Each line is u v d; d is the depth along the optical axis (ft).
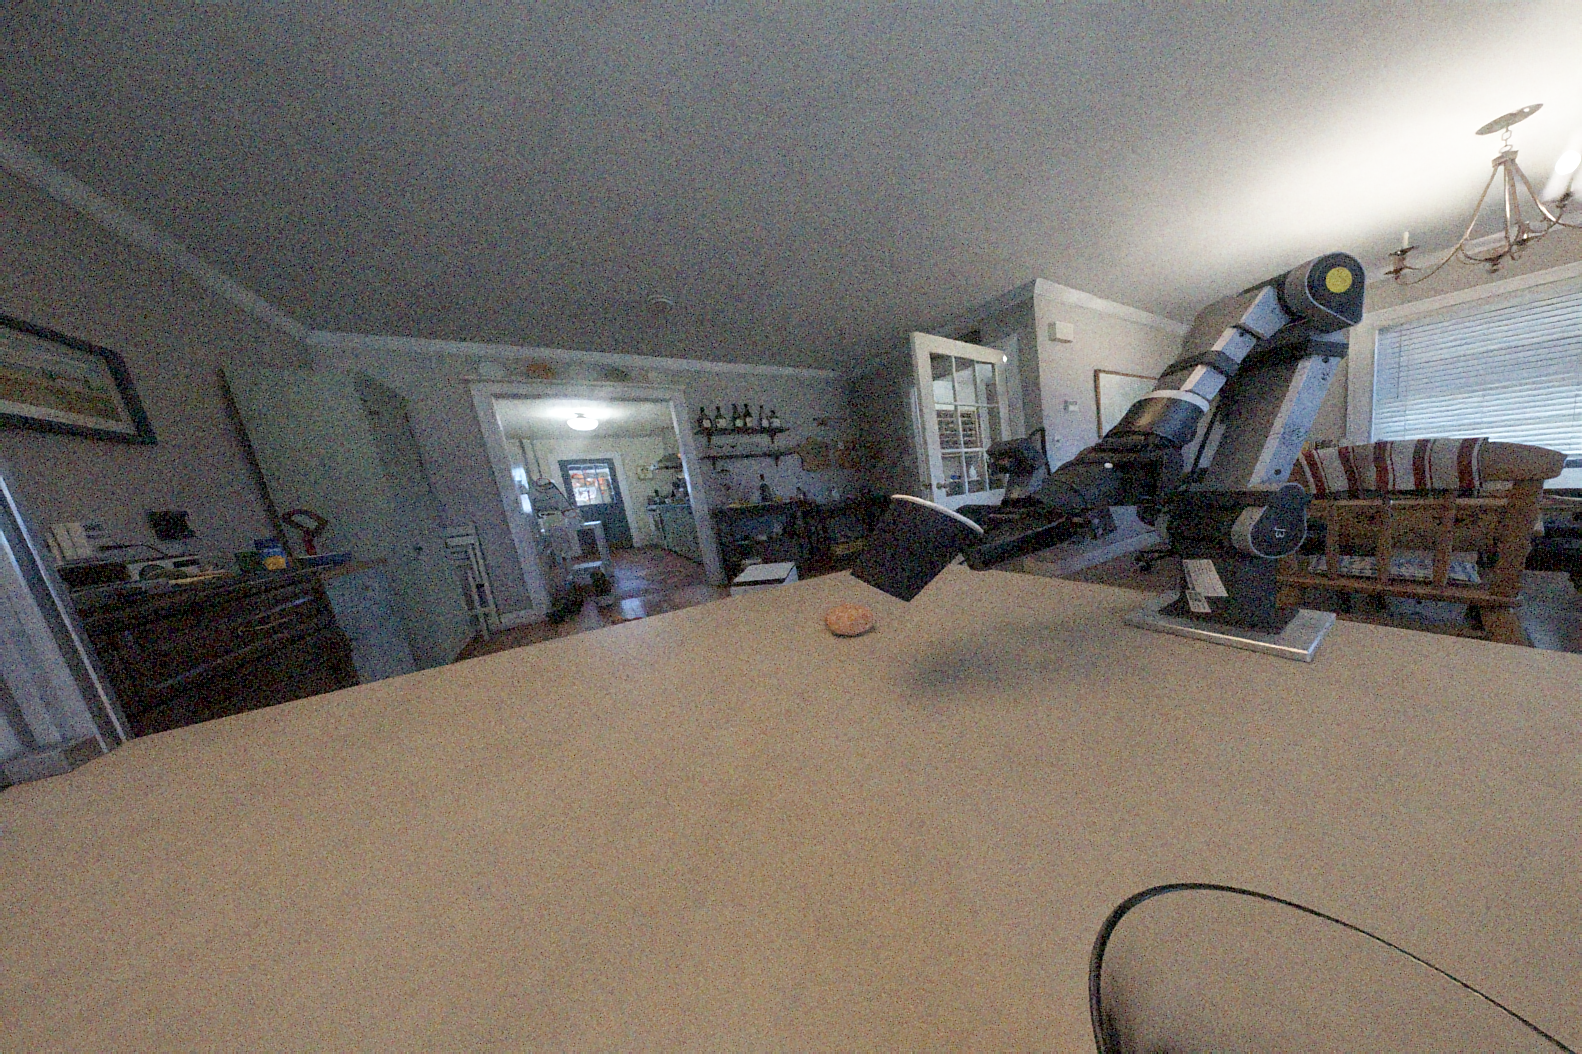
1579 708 0.832
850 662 1.358
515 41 3.044
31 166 3.563
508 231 5.083
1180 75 3.821
